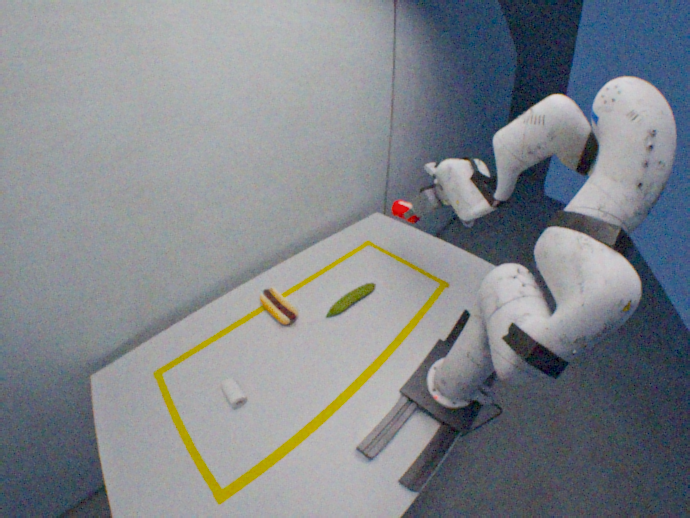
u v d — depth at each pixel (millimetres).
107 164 346
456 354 363
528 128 265
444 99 1357
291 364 542
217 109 497
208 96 460
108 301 450
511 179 347
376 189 1210
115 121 318
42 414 297
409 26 802
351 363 547
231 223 695
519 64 3692
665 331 1020
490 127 2671
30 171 211
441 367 425
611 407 742
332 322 650
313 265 851
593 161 227
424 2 770
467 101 1687
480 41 1437
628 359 948
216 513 241
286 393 479
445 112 1445
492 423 902
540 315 205
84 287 384
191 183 542
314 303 707
